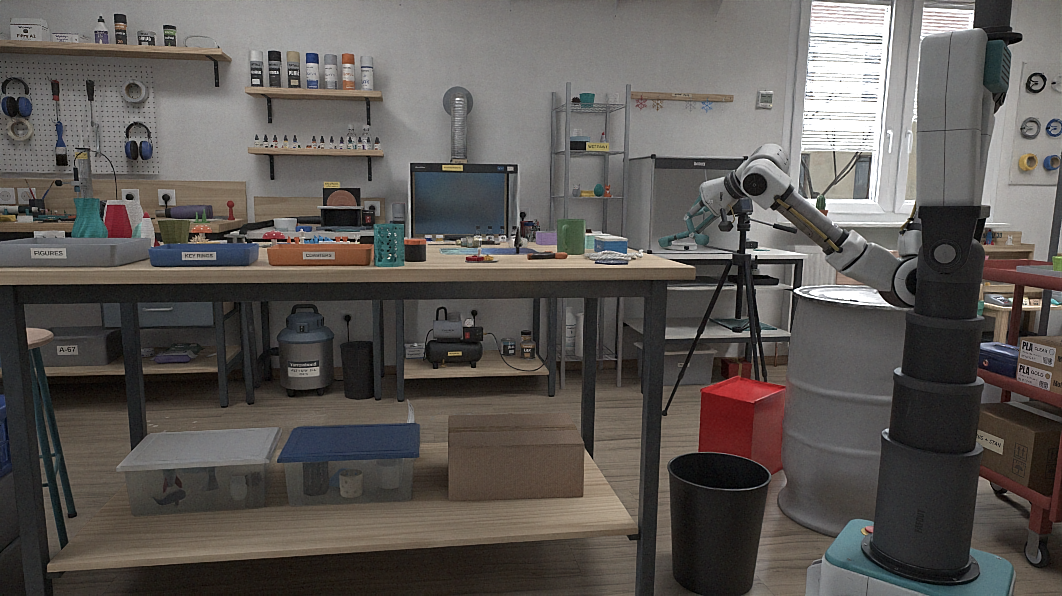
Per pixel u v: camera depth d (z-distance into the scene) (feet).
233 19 12.450
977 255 4.023
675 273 5.641
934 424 4.135
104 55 12.094
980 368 8.017
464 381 13.437
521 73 13.351
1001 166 15.193
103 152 12.398
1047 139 15.198
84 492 8.408
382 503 6.540
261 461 6.289
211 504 6.476
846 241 4.560
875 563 4.391
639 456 9.763
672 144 14.013
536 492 6.665
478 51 13.168
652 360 5.905
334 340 13.610
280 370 12.312
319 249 5.366
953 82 3.752
